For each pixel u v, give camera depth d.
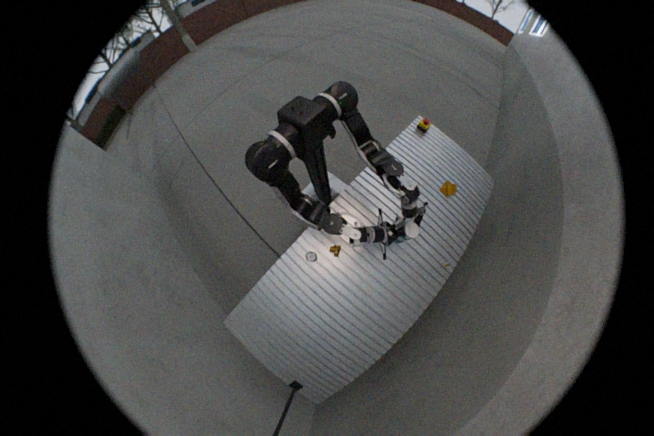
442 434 0.196
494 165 1.407
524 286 0.430
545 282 0.319
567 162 0.329
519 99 1.163
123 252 0.672
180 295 1.042
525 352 0.224
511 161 1.055
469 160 0.894
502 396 0.166
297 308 0.737
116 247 0.612
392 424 0.399
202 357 0.729
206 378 0.596
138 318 0.490
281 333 0.706
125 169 1.137
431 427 0.262
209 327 1.051
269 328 0.712
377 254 0.784
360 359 0.664
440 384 0.453
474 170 0.876
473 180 0.860
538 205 0.548
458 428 0.178
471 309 0.684
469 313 0.676
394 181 0.523
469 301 0.744
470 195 0.838
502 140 1.427
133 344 0.322
